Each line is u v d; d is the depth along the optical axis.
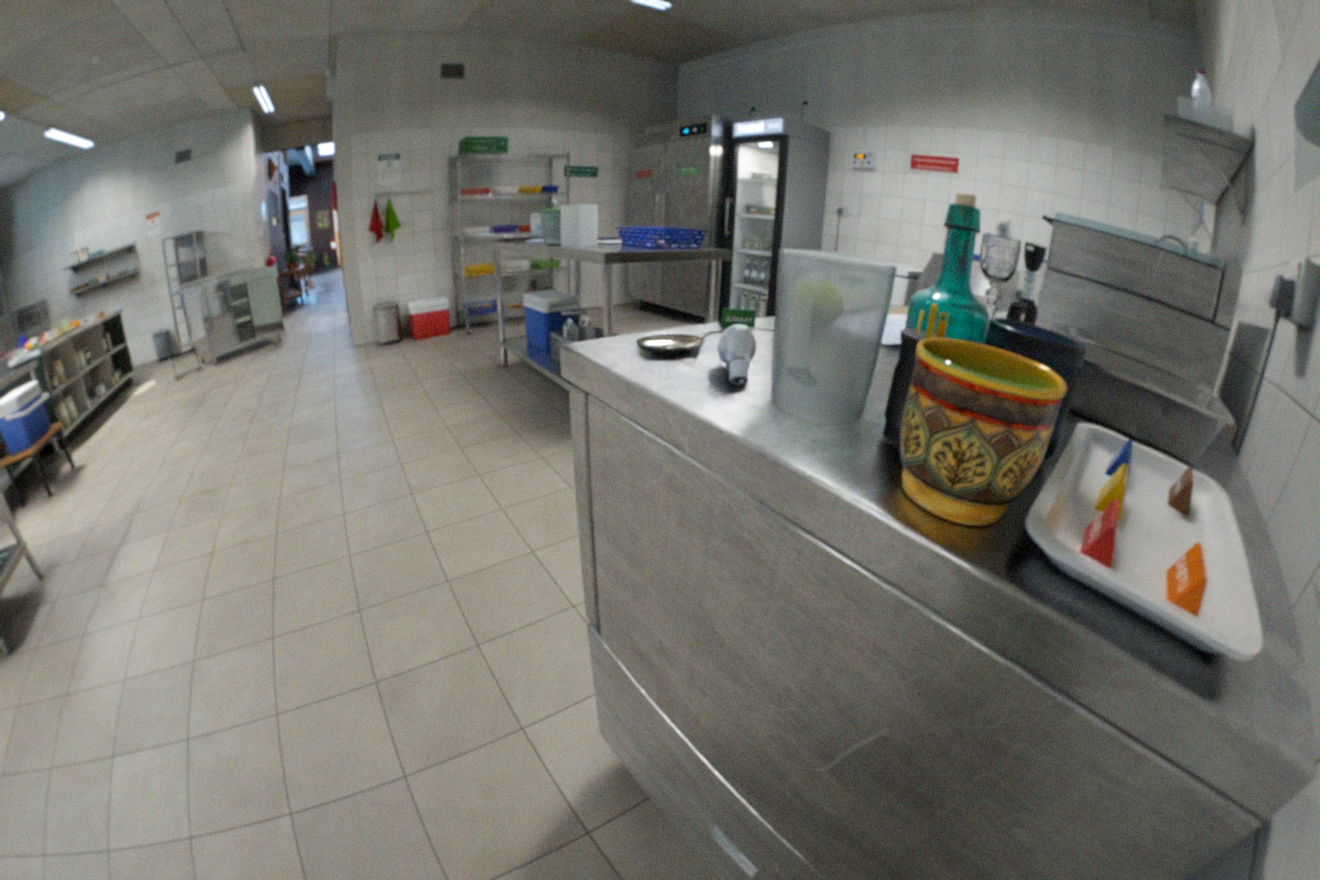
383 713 0.948
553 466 2.086
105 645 0.820
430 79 3.343
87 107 1.549
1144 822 0.118
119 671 0.770
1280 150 0.265
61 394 2.035
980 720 0.210
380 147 3.384
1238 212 0.595
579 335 2.867
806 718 0.337
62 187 2.258
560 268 4.519
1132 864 0.117
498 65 3.628
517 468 2.057
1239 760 0.080
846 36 3.014
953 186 2.874
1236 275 0.419
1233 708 0.094
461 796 0.797
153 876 0.354
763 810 0.426
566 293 3.045
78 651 0.744
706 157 3.734
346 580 1.345
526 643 1.211
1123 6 1.229
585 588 0.678
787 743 0.365
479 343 3.933
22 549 0.802
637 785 0.866
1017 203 2.532
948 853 0.232
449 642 1.184
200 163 3.551
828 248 3.959
